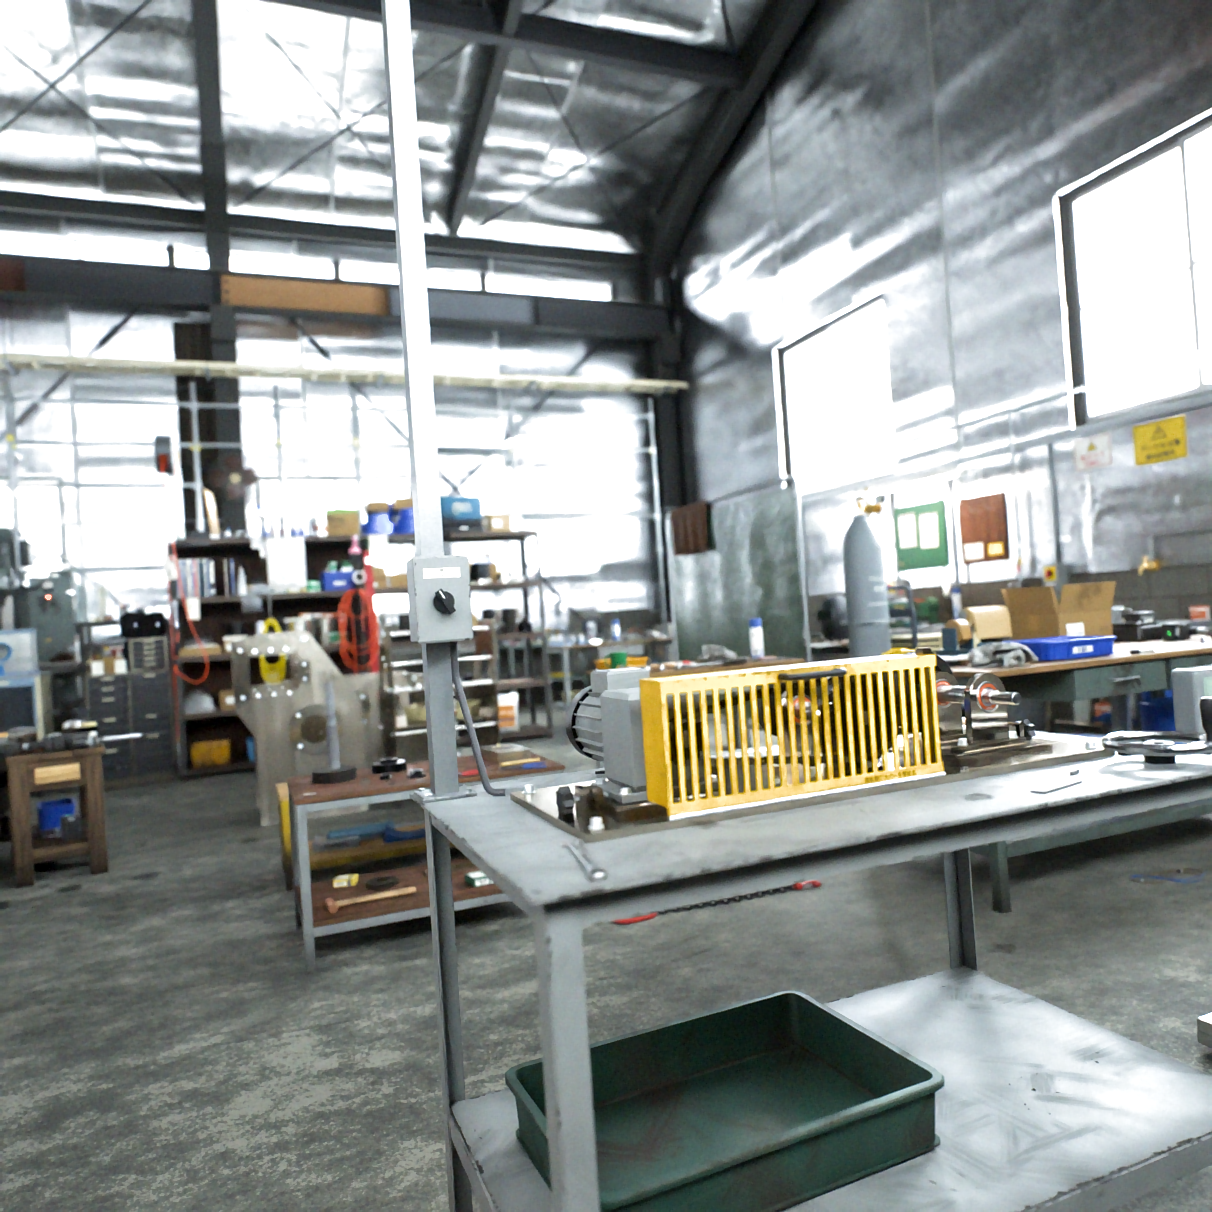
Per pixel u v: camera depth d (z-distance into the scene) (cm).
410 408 157.1
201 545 742.4
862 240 880.6
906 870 363.3
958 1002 185.8
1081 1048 164.1
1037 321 697.6
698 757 128.5
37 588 896.8
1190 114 580.4
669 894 103.7
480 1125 151.9
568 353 1240.7
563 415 1115.6
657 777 124.0
